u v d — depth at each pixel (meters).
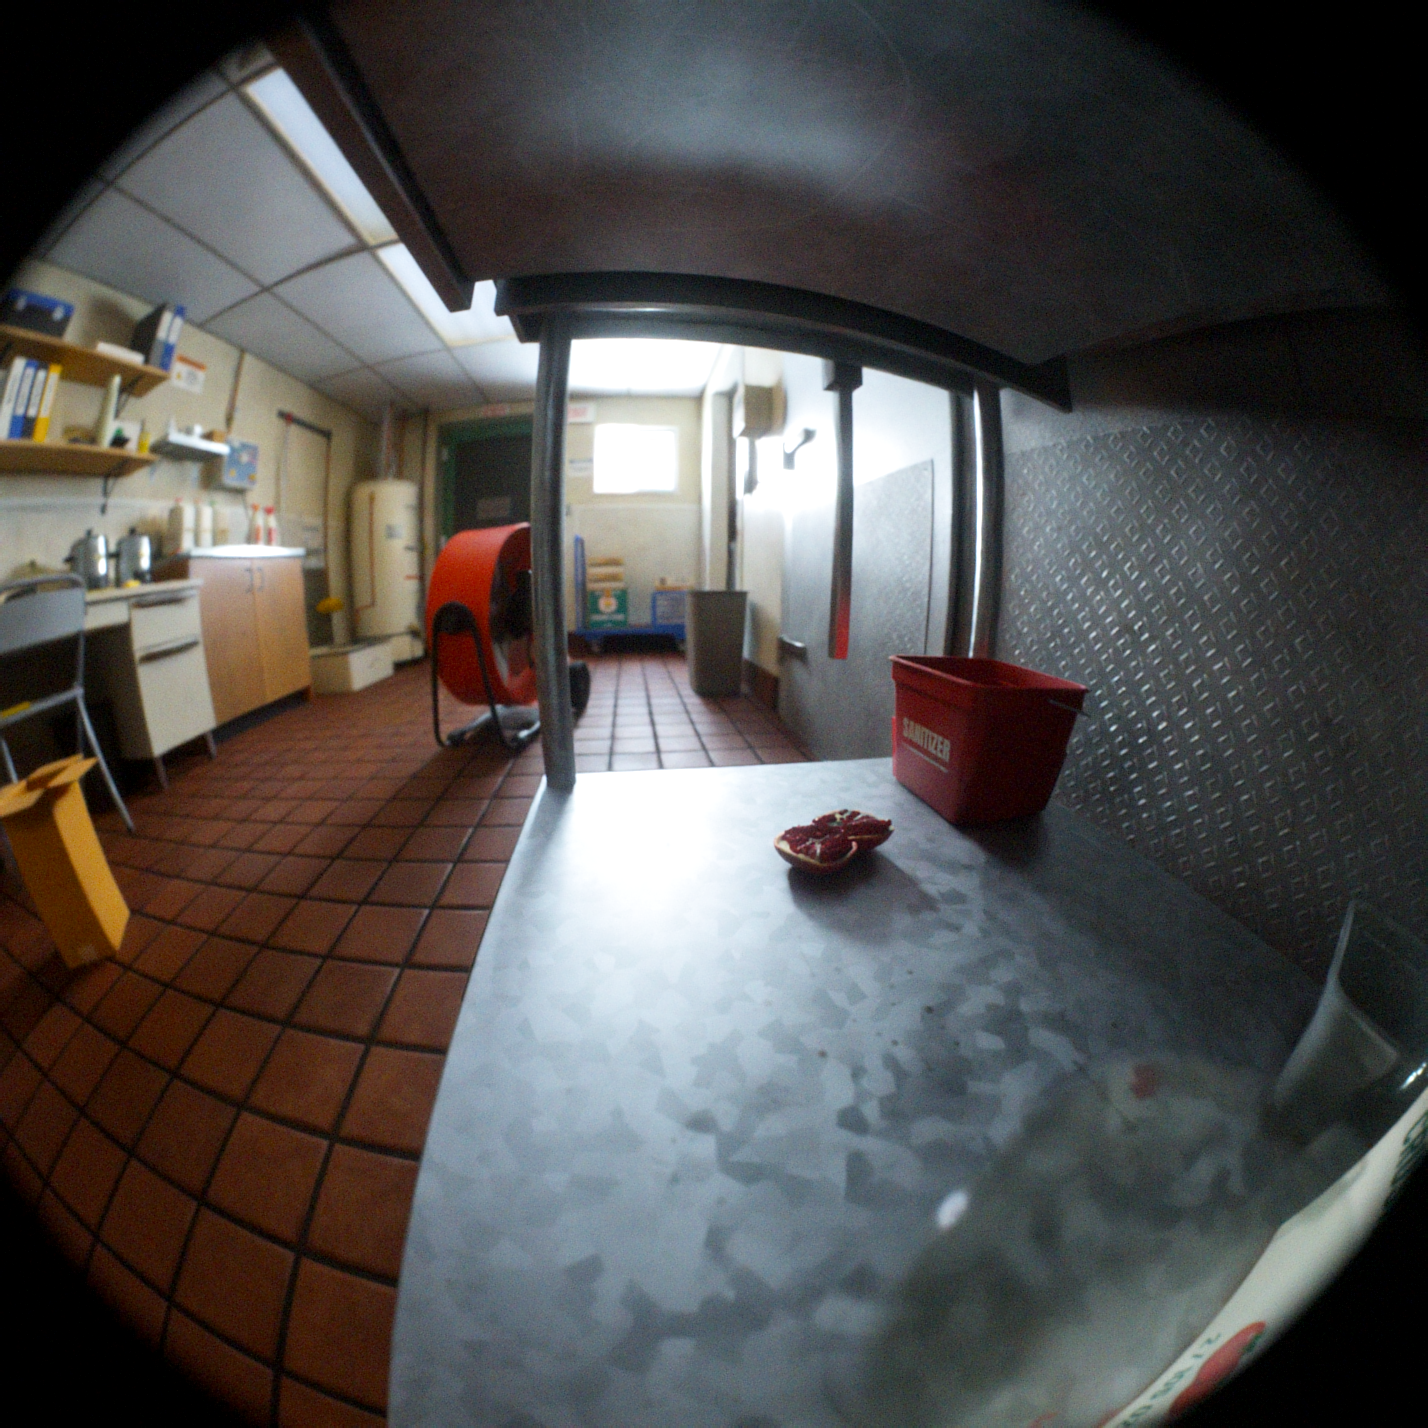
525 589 1.489
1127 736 0.452
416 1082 0.389
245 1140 0.219
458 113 0.061
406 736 1.611
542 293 0.252
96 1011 0.214
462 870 0.827
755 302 0.279
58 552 0.498
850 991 0.271
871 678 1.108
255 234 0.512
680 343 2.470
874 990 0.270
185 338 0.757
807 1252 0.115
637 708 2.018
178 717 1.040
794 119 0.089
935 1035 0.228
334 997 0.474
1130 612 0.431
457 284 0.205
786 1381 0.055
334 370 1.907
